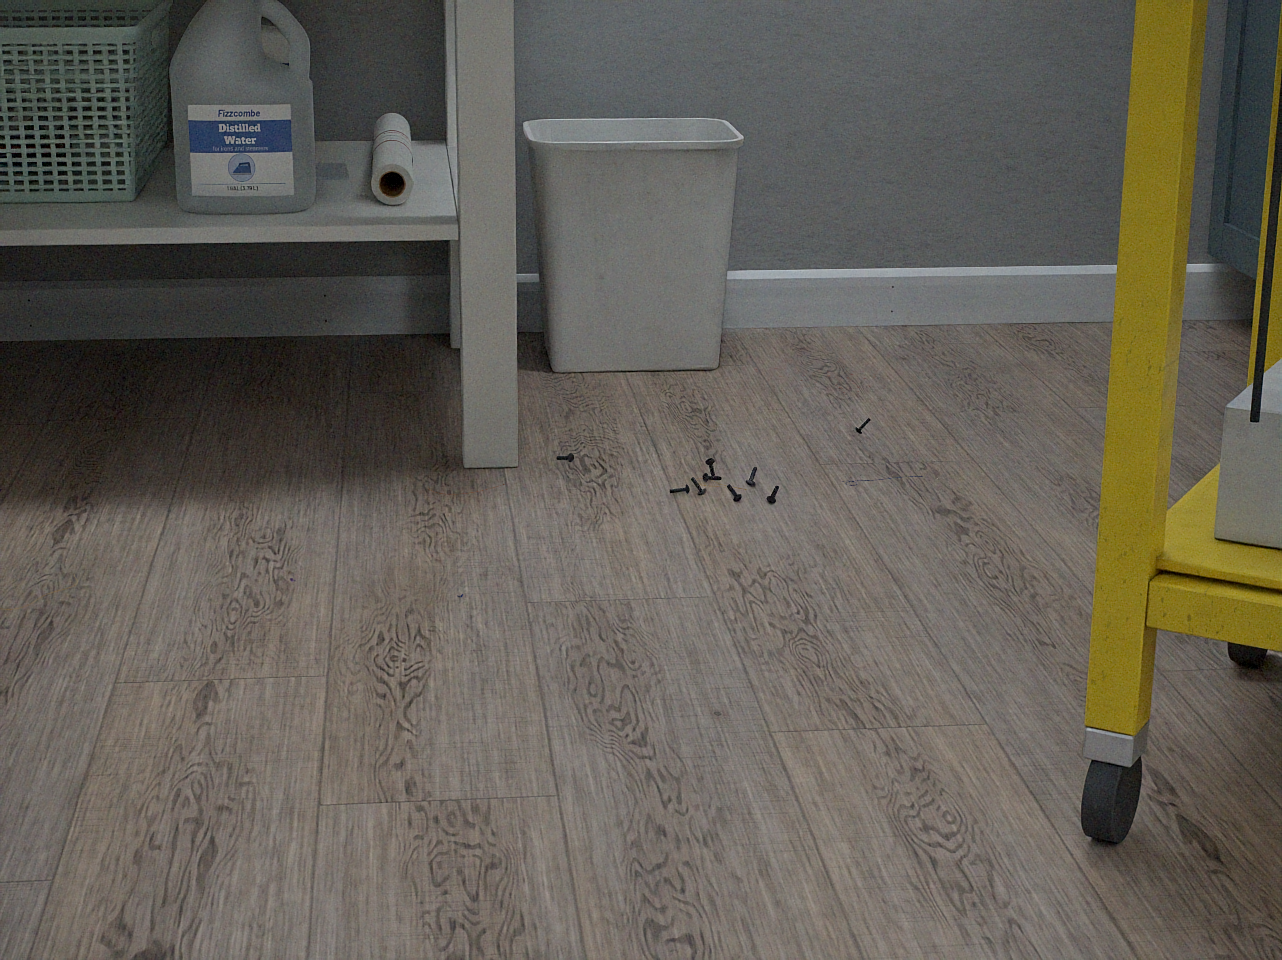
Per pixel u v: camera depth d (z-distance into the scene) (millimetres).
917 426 2694
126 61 2994
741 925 1493
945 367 2977
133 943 1463
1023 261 3215
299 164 2469
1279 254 1835
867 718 1833
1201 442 2636
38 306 3067
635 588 2131
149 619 2040
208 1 2457
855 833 1628
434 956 1450
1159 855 1597
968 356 3038
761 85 3098
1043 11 3111
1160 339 1489
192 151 2445
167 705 1847
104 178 2528
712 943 1469
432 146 2972
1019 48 3123
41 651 1962
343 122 3050
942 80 3124
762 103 3106
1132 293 1490
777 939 1475
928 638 2009
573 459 2536
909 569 2190
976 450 2596
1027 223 3199
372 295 3114
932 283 3198
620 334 2918
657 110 3092
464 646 1981
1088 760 1755
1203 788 1707
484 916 1502
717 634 2015
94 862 1574
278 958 1446
